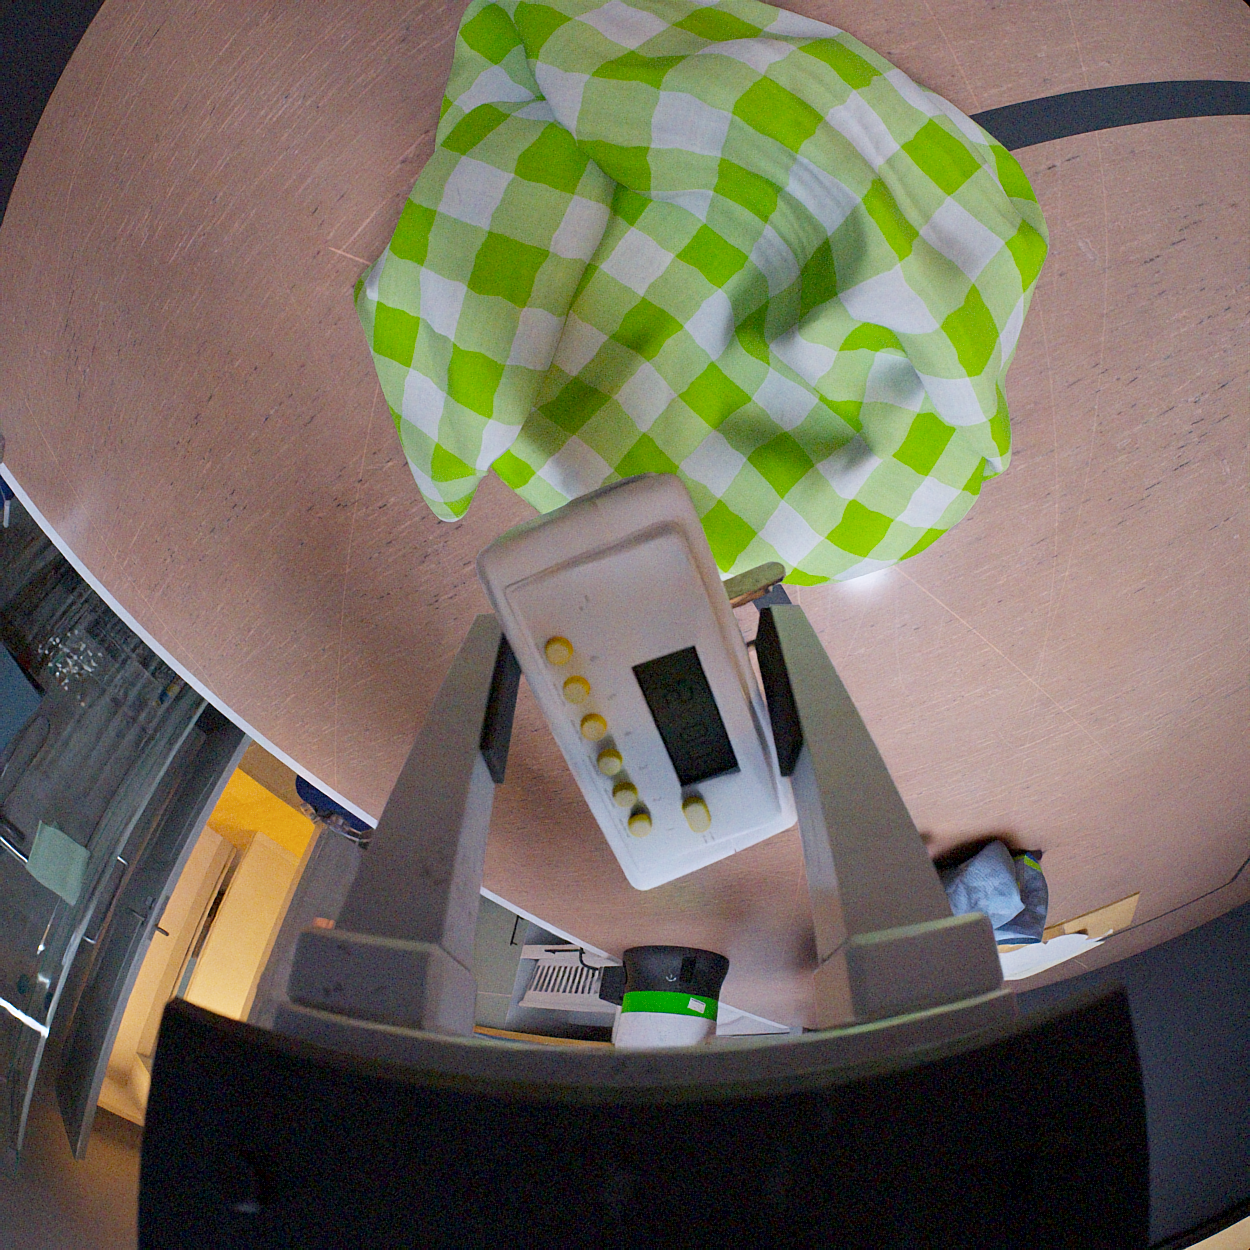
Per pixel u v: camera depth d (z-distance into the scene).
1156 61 0.055
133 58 0.092
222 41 0.103
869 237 0.108
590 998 1.908
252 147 0.147
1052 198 0.125
